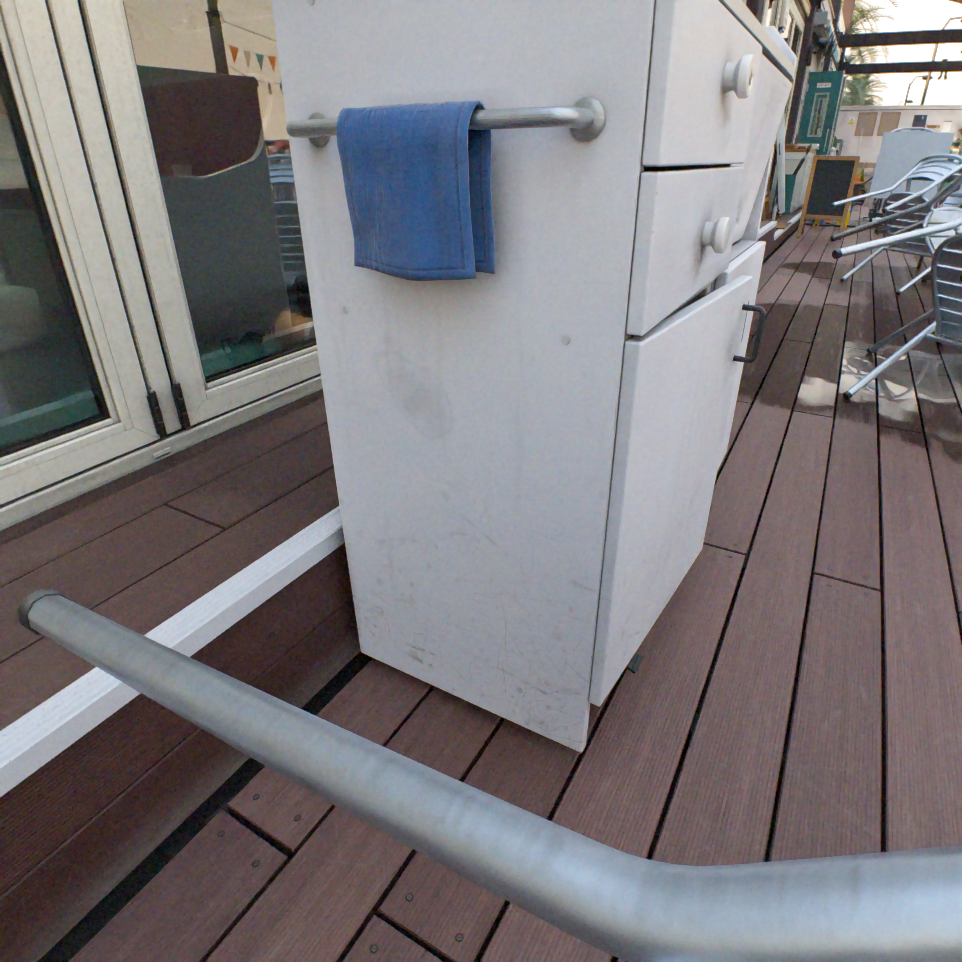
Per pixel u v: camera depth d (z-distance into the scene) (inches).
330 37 24.09
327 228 28.19
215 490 42.45
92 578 33.54
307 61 25.07
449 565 33.59
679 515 35.95
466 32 21.40
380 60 23.46
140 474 44.70
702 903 5.93
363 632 40.69
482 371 27.16
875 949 5.07
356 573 38.29
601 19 19.15
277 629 35.28
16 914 24.70
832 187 254.46
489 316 25.81
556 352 24.93
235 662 32.91
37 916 25.58
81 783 26.21
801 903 5.49
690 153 23.16
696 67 21.34
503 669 34.97
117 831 28.42
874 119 673.09
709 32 21.83
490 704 36.97
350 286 28.93
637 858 6.76
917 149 258.36
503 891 7.00
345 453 34.09
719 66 24.18
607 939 6.25
